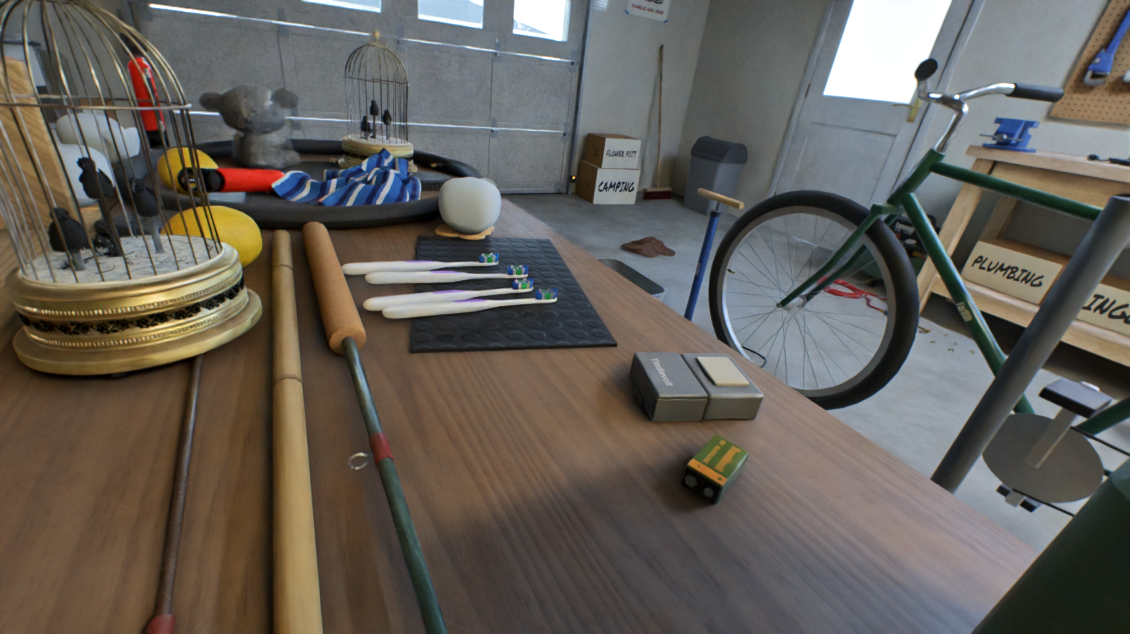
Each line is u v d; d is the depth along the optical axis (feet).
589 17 11.913
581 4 11.885
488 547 0.861
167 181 2.354
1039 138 8.169
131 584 0.739
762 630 0.779
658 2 12.980
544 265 2.099
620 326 1.685
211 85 9.261
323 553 0.817
